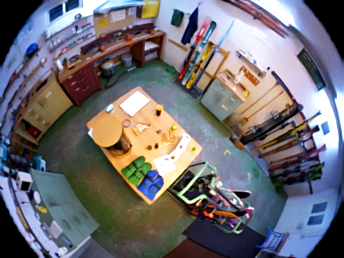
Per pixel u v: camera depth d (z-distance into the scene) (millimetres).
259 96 1636
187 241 1366
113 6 863
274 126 1448
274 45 862
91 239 975
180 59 2387
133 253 1098
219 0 852
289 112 1127
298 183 1470
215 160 2032
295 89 985
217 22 1228
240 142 2127
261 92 1559
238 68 1616
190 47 1806
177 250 1261
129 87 2251
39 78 886
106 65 1916
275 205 1864
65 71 1146
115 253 1008
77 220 825
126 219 1365
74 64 1175
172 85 2486
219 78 1646
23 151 902
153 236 1328
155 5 1408
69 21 649
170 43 2208
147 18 1813
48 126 1398
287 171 1679
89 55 1347
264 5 430
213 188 906
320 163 836
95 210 1288
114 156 961
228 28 1190
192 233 1444
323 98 536
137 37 1711
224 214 783
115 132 670
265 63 1183
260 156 2166
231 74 1729
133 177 947
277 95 1310
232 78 1698
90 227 935
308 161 1080
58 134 1547
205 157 2016
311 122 925
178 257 1190
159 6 1502
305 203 1130
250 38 1080
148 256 1123
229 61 1648
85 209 1223
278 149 1686
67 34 837
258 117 1902
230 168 2030
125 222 1339
